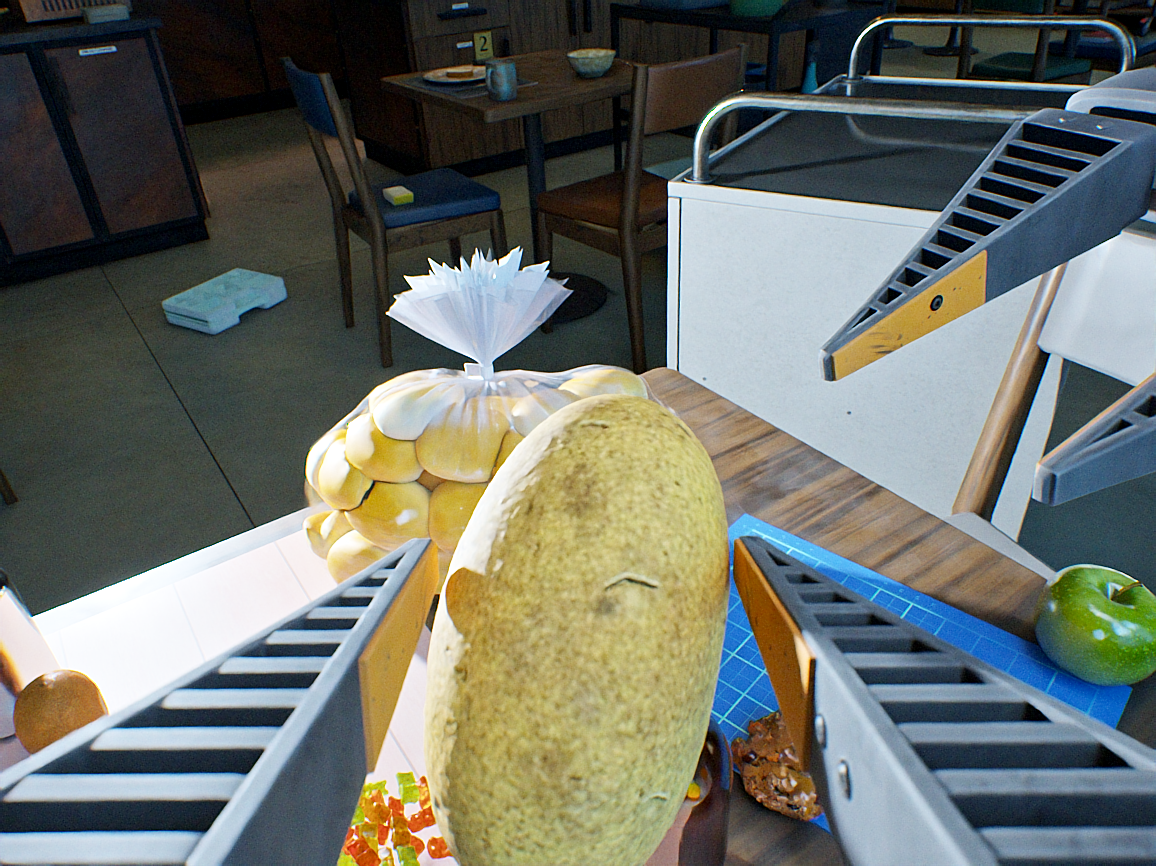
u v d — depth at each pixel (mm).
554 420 175
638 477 158
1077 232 250
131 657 631
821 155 1405
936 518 719
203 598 681
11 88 3073
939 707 99
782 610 129
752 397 1419
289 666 110
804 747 116
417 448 597
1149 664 529
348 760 108
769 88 2483
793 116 1645
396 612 132
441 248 3492
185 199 3560
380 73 4200
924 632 118
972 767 90
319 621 127
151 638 647
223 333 2898
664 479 159
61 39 3103
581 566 149
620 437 164
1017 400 1111
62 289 3327
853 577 660
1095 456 171
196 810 81
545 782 140
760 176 1324
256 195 4289
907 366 1248
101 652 637
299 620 126
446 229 2517
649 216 2356
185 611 670
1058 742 89
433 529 612
